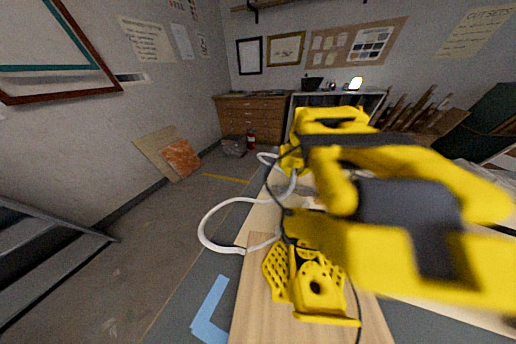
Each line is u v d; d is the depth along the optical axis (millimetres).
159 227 1193
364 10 1381
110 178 1171
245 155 2110
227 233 279
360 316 146
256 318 174
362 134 96
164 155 1477
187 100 1644
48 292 867
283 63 1888
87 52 833
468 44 1331
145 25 1099
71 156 939
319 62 1764
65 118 872
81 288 874
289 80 2024
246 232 277
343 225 56
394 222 53
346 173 404
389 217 53
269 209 318
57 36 770
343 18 1458
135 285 869
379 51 1537
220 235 276
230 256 244
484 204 51
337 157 106
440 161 69
